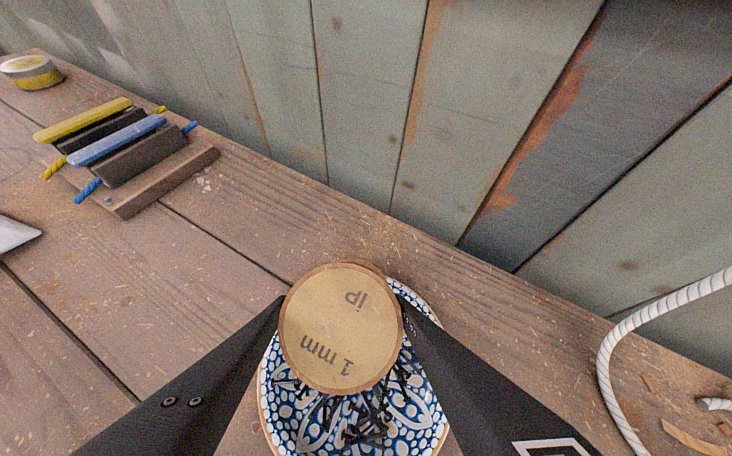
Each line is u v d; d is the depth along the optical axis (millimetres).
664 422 270
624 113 224
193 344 298
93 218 397
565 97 237
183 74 532
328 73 351
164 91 624
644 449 250
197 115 620
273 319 126
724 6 165
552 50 221
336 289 135
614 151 246
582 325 329
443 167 359
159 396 68
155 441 54
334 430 253
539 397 281
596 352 311
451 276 363
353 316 133
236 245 379
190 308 322
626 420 265
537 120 263
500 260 425
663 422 270
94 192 389
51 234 377
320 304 134
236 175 465
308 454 229
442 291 349
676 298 229
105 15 529
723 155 210
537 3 206
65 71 665
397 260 375
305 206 428
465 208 387
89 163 383
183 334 304
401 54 286
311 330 132
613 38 198
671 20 179
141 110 456
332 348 131
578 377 294
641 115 219
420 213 448
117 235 381
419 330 110
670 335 356
